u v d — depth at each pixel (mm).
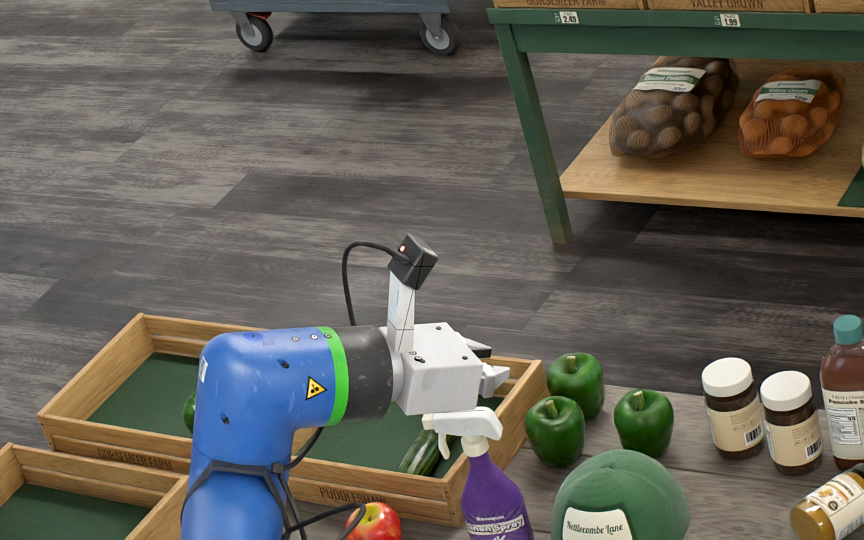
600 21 4393
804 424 2655
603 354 4388
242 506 2090
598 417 2948
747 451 2753
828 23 4071
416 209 5161
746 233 4621
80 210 5701
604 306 4544
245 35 6246
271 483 2139
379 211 5208
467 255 4902
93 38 6742
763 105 4635
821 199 4420
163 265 5296
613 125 4778
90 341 5073
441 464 2947
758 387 4121
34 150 6129
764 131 4588
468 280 4805
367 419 2194
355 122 5670
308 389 2135
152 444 3118
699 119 4726
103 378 3354
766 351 4217
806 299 4330
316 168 5506
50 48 6778
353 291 4914
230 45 6367
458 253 4922
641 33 4372
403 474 2839
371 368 2162
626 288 4578
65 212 5718
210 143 5822
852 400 2598
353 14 6297
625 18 4351
